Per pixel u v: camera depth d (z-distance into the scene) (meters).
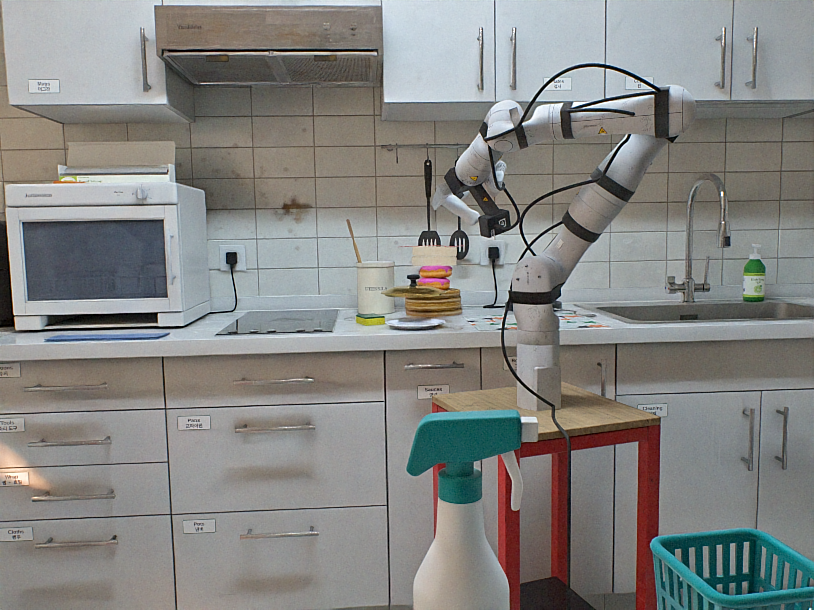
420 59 1.968
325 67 2.010
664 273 2.417
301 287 2.342
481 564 0.522
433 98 1.982
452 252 2.122
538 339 1.484
